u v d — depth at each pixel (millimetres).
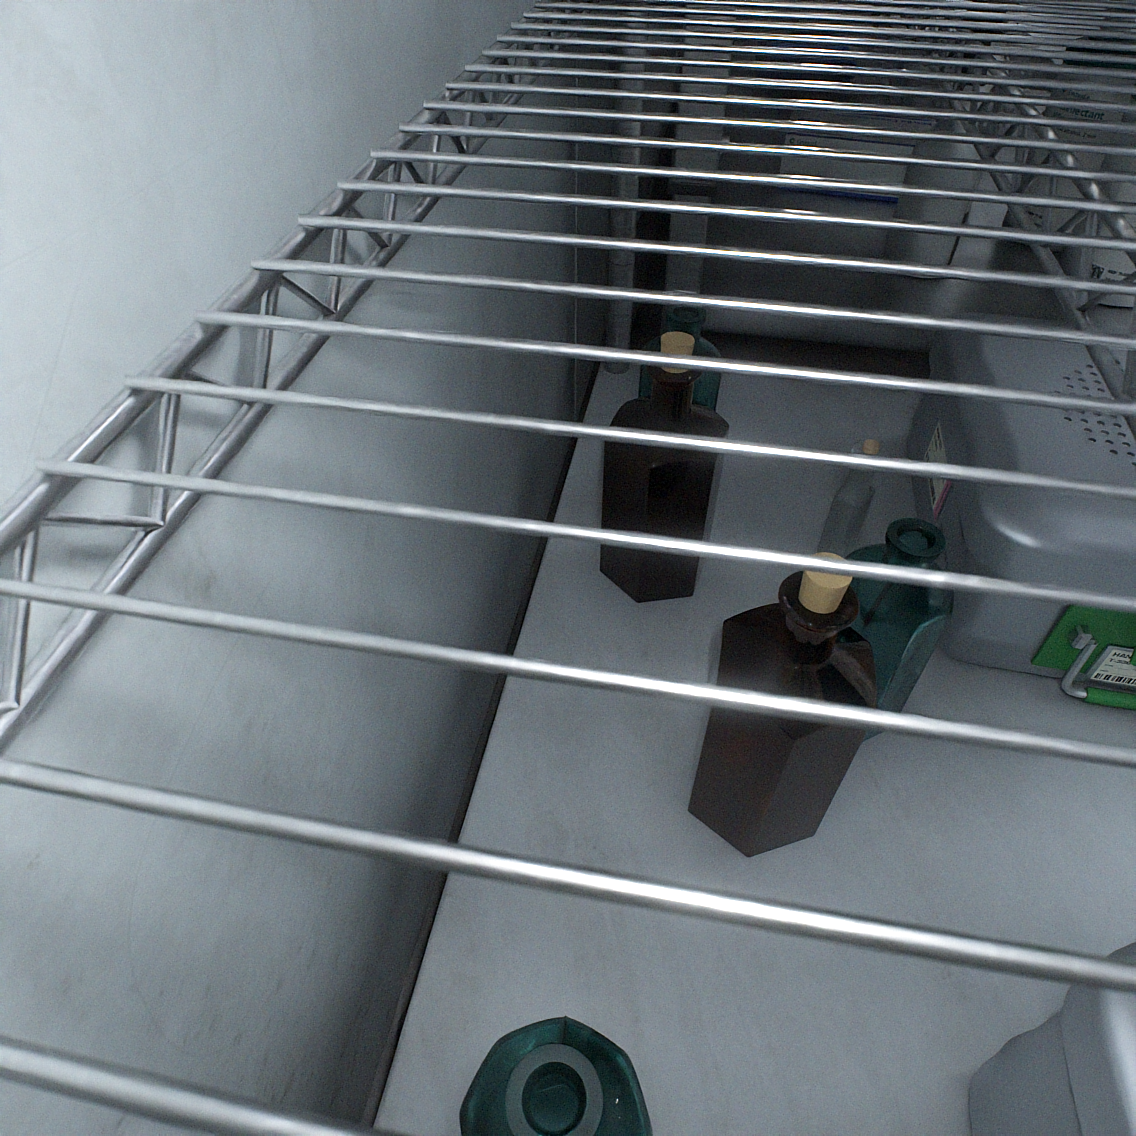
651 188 1417
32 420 154
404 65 306
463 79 279
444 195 198
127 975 207
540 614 569
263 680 261
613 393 771
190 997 240
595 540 107
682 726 502
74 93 153
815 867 437
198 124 191
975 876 433
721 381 787
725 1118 354
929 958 69
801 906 72
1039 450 488
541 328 637
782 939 410
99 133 161
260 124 217
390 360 333
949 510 541
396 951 458
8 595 100
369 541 337
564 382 784
